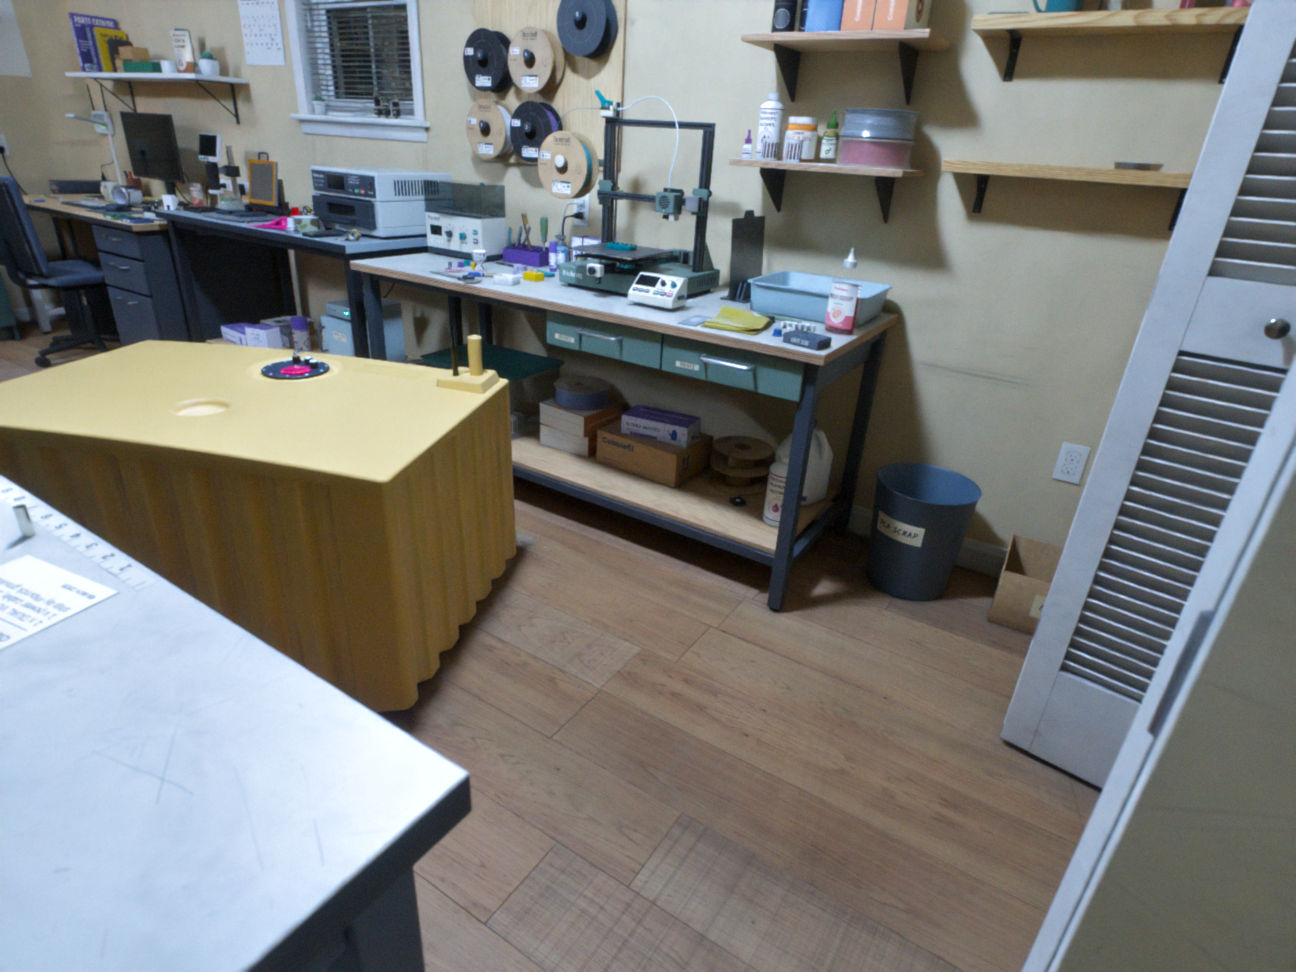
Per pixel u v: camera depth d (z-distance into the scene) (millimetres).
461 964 1131
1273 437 262
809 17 1894
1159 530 1306
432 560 1626
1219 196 1121
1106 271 1887
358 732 394
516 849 1319
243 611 1557
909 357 2228
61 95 4175
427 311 3324
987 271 2036
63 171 4277
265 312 3794
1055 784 1532
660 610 2025
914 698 1752
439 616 1691
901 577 2117
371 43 3101
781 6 1986
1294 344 1114
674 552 2319
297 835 335
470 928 1183
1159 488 1299
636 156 2502
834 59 2069
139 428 1445
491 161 2846
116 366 1817
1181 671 285
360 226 2716
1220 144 1103
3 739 376
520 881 1262
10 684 412
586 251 2094
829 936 1205
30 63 4026
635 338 1982
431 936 1168
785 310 2047
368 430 1528
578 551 2291
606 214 2349
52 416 1483
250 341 3265
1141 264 1842
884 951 1187
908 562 2087
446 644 1728
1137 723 326
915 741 1623
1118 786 331
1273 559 232
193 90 3728
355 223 2726
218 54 3527
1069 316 1964
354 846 332
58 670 425
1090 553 1390
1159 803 277
